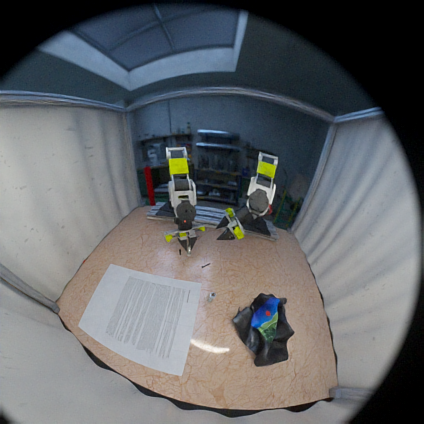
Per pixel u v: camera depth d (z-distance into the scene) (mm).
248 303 326
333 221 224
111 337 260
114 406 62
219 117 1389
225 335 263
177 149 357
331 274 215
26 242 190
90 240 528
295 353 148
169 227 653
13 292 109
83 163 341
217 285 393
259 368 159
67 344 162
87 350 603
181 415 84
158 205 798
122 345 246
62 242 358
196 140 1960
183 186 356
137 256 512
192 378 177
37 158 144
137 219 743
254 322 270
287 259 432
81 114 191
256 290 355
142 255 515
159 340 268
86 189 418
